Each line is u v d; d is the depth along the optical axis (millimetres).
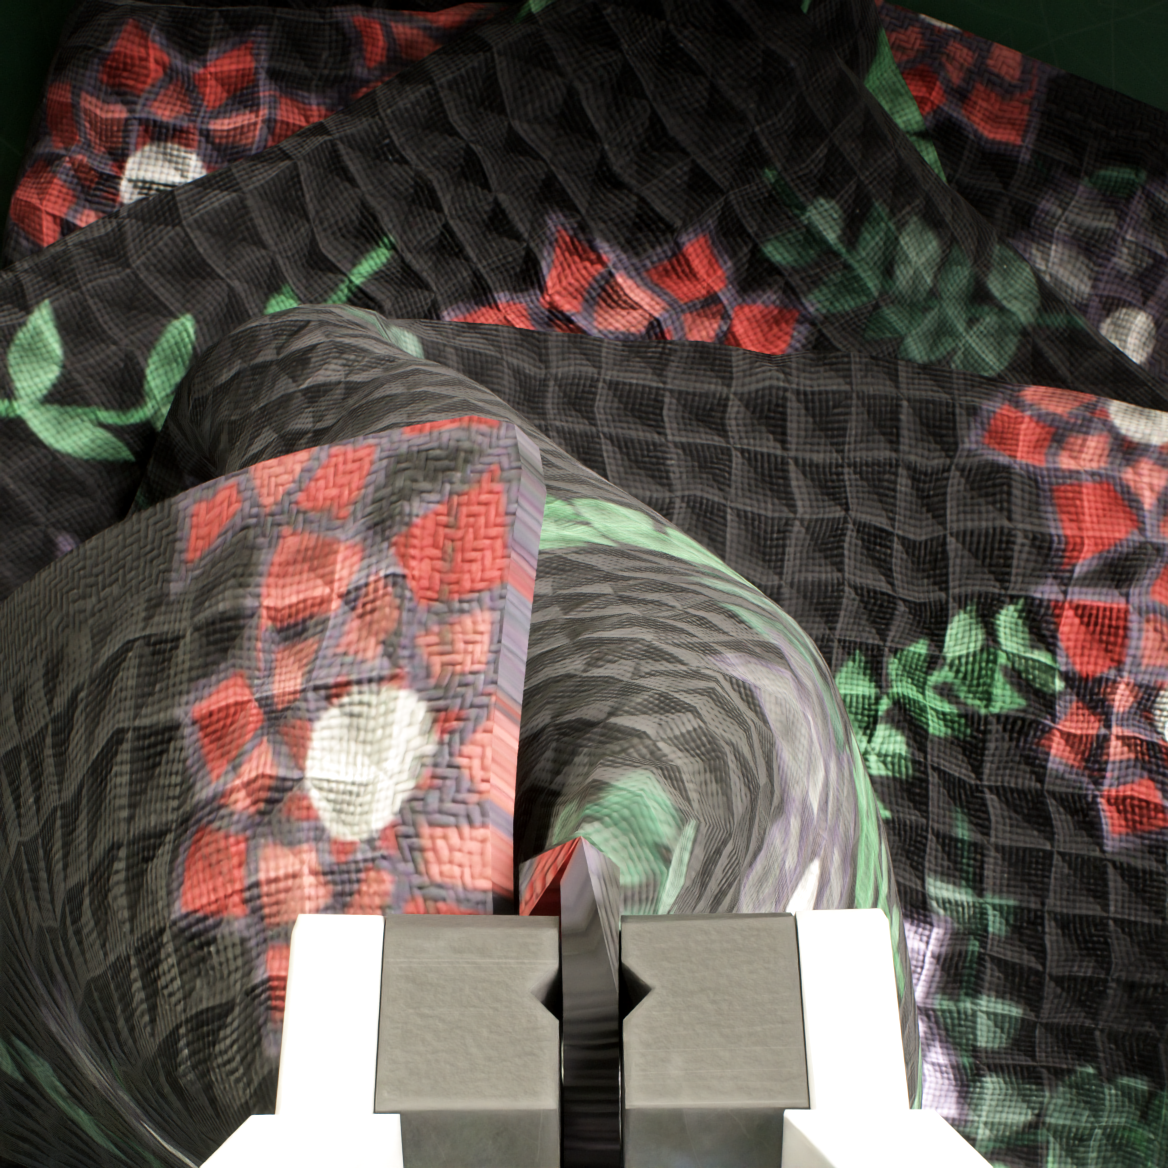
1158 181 389
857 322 369
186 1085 209
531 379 361
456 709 196
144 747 216
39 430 358
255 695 208
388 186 359
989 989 366
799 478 359
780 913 179
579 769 201
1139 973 359
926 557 356
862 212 363
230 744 208
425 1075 168
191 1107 211
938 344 374
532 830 204
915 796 363
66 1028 258
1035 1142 369
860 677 362
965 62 387
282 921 199
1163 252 389
